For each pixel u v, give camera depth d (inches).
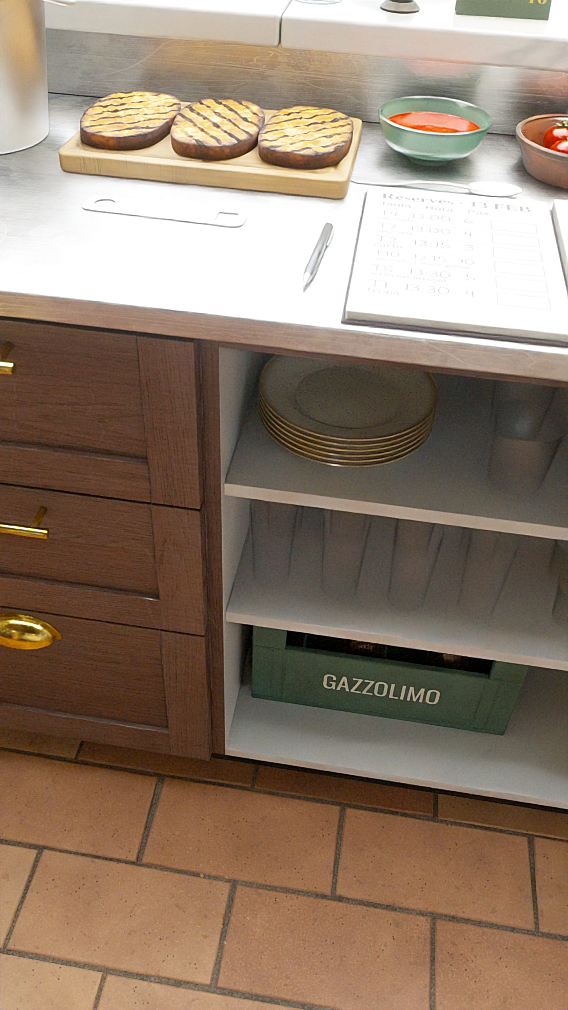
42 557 40.87
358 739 51.30
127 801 52.70
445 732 51.90
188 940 46.79
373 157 41.95
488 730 51.68
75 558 40.55
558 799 48.88
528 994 45.47
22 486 37.56
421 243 33.83
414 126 41.44
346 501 36.67
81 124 39.41
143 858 50.11
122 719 49.36
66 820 51.64
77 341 31.85
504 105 44.31
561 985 45.85
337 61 44.13
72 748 55.36
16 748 55.23
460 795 53.62
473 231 34.86
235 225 35.32
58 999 44.39
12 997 44.37
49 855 50.03
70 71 46.50
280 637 48.77
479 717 50.92
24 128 40.17
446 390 43.07
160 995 44.70
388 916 48.17
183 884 49.07
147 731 49.24
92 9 42.96
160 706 47.86
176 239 34.32
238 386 37.64
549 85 43.36
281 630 48.33
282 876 49.63
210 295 31.02
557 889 49.73
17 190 37.30
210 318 30.22
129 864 49.85
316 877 49.67
